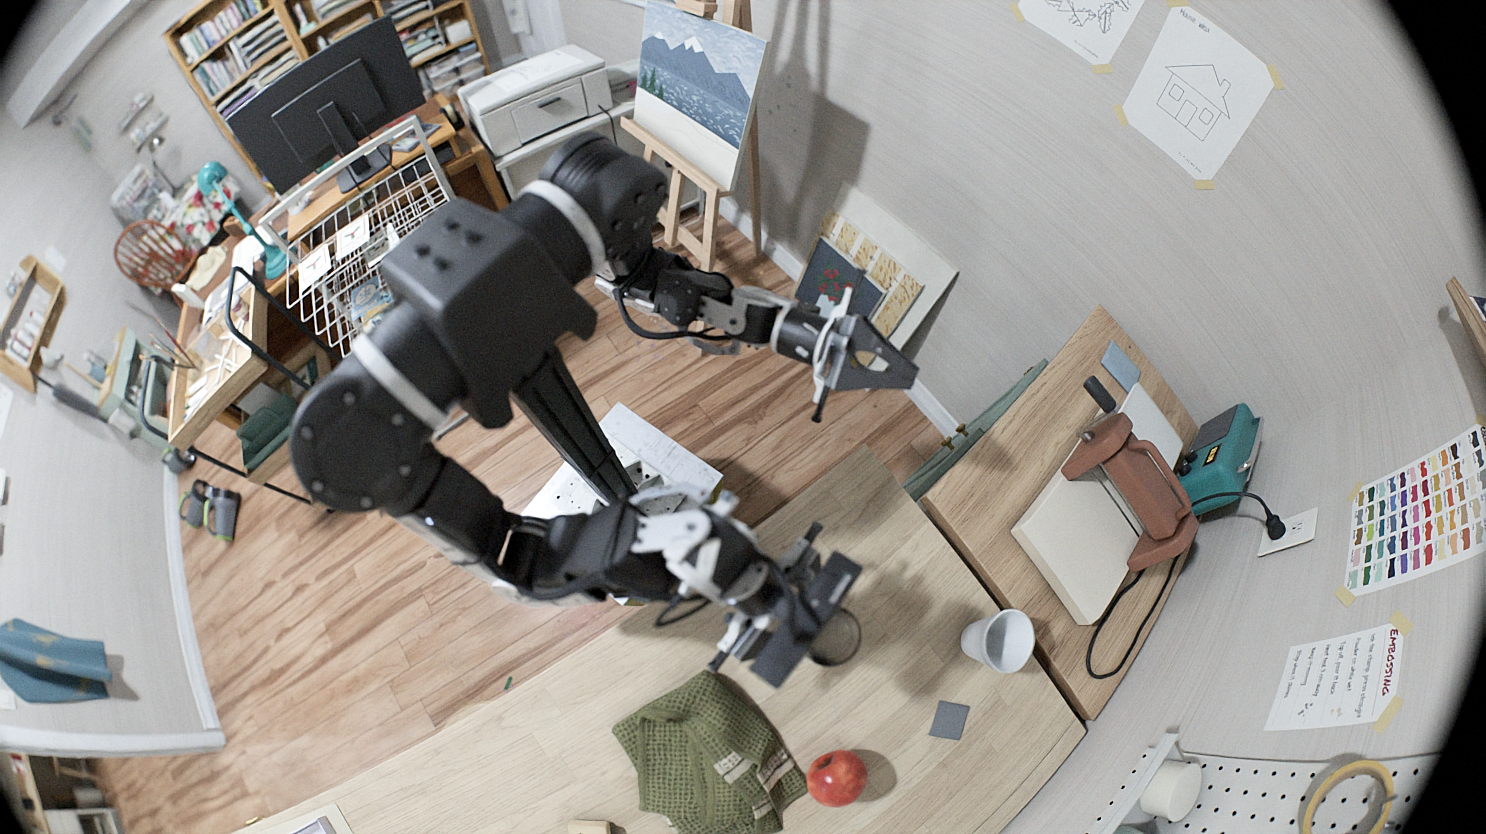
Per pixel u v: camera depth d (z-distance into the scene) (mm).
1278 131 233
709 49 858
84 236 781
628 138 1448
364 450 264
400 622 1268
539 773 444
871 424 1574
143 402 592
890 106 950
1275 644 233
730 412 1591
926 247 1144
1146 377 682
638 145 1500
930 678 493
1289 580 267
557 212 323
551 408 477
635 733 450
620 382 1638
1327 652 141
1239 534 435
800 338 458
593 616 1312
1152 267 616
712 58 868
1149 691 401
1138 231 606
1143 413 585
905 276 1234
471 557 359
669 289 519
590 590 414
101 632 567
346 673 1171
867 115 1029
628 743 444
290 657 1163
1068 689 476
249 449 999
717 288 507
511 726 467
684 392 1622
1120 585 524
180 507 1201
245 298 867
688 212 2009
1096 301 785
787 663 323
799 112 1222
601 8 1613
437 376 292
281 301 1034
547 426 490
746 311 479
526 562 409
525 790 432
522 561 409
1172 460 546
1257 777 131
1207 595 427
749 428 1567
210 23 870
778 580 352
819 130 1210
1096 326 728
